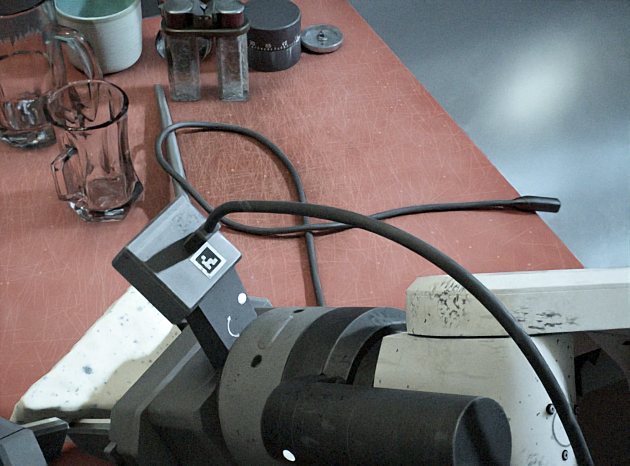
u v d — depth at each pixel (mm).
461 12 1085
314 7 1003
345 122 854
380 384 355
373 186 789
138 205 768
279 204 344
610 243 806
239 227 743
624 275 336
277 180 793
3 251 727
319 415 331
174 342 488
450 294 332
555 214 832
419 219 760
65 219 755
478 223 757
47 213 760
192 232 411
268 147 823
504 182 795
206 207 747
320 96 884
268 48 892
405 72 915
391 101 879
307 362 378
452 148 828
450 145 832
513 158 889
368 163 812
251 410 394
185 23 818
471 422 293
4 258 721
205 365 455
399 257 728
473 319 327
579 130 923
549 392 294
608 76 993
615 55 1023
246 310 425
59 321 676
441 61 1010
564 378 334
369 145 830
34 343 660
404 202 775
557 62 1011
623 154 896
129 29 874
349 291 701
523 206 763
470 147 830
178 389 448
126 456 449
